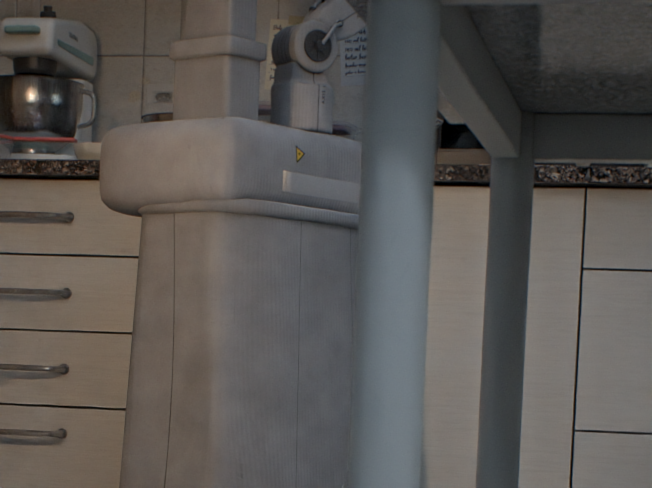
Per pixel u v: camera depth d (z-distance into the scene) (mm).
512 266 1552
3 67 3990
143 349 2856
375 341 914
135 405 2867
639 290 3137
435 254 3215
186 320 2794
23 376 3408
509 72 1350
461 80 1153
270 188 2798
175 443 2814
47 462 3407
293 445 2848
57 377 3392
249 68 2811
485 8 1119
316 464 2891
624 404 3154
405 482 920
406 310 912
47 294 3346
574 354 3169
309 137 2874
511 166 1546
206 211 2754
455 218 3203
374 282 913
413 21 901
